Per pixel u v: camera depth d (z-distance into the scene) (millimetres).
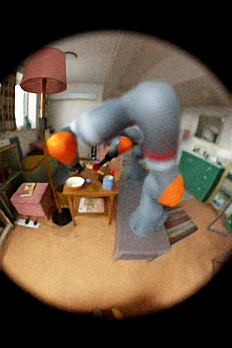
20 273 308
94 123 237
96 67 1047
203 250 599
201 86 770
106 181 700
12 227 628
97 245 755
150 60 906
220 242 600
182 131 2138
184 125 2106
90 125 242
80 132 262
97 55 725
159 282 431
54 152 326
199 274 381
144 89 140
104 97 3118
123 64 1103
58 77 319
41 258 508
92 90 1790
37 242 623
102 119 232
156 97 131
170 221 1051
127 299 333
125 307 274
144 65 1101
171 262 581
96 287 412
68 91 1639
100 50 619
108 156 772
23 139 1182
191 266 487
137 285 434
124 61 995
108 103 238
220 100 765
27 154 1325
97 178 880
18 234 604
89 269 540
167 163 286
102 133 254
